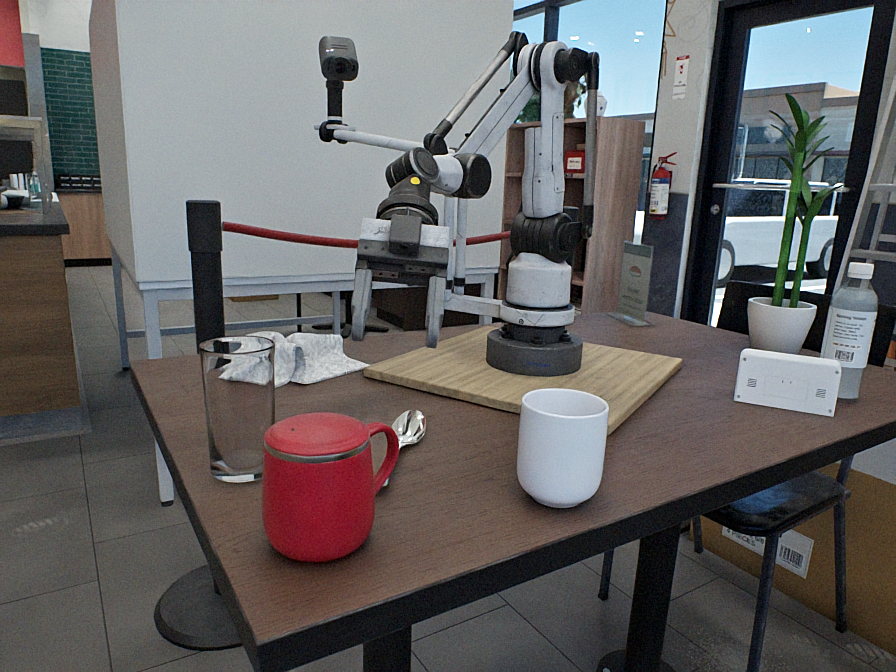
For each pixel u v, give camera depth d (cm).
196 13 176.1
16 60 644.6
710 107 368.0
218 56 181.7
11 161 657.3
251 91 188.5
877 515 150.1
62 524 193.1
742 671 143.5
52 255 243.2
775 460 74.1
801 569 167.8
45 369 250.9
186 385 92.7
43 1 698.8
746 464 72.8
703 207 383.2
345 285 220.5
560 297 98.8
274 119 193.8
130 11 168.0
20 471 225.8
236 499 60.5
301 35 192.0
